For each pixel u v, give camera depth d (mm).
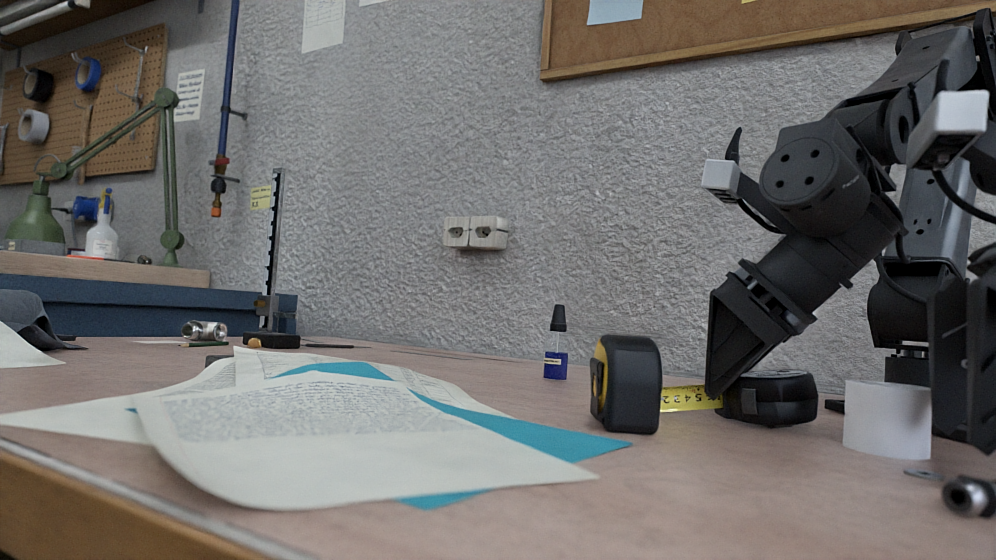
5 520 295
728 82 1057
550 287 1201
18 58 2497
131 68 2011
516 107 1272
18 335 666
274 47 1684
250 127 1710
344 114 1526
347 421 431
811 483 358
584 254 1169
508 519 260
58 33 2335
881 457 450
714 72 1071
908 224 640
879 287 627
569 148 1202
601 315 1143
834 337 947
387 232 1425
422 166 1387
